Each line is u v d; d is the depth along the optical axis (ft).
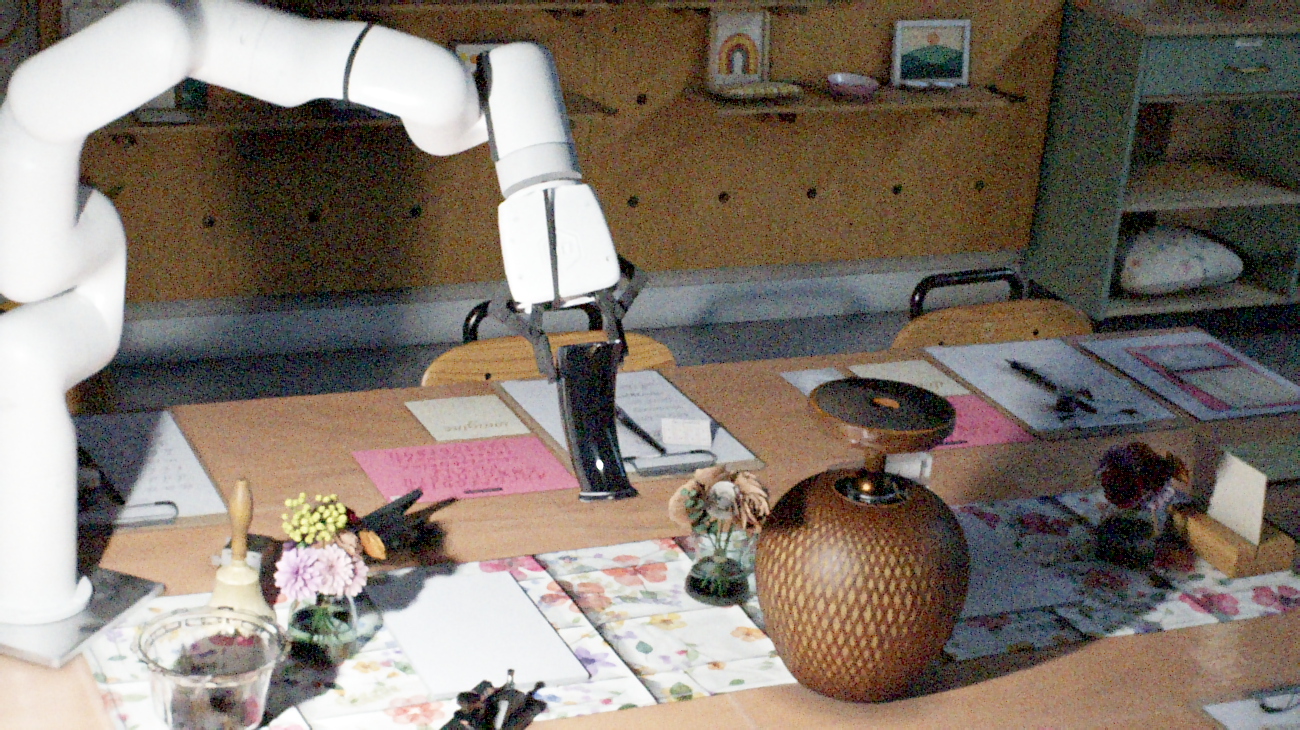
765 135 18.580
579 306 11.325
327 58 7.283
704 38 18.071
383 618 8.505
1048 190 19.776
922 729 8.151
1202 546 9.614
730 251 18.819
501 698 7.847
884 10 18.620
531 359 11.125
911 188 19.300
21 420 7.977
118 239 8.141
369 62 7.236
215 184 16.909
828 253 19.196
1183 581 9.423
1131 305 19.509
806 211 18.974
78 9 15.971
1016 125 19.499
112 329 8.249
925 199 19.392
